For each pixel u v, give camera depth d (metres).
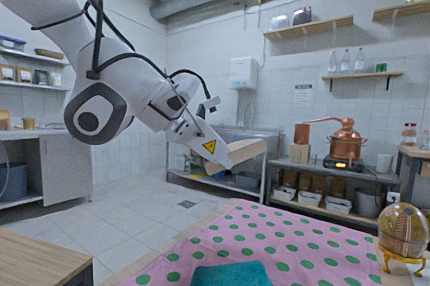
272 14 2.821
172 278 0.298
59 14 0.325
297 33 2.620
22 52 2.141
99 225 1.999
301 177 2.594
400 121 2.166
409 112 2.121
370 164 2.338
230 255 0.354
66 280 0.416
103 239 1.779
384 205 2.244
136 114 0.363
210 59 3.452
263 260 0.344
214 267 0.279
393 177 1.831
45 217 2.101
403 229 0.306
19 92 2.314
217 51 3.364
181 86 0.342
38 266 0.437
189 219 2.200
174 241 0.389
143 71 0.342
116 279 0.293
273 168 2.991
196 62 3.622
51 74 2.447
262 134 2.938
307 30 2.518
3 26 2.154
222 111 3.399
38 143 2.041
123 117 0.348
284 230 0.441
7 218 2.051
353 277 0.313
